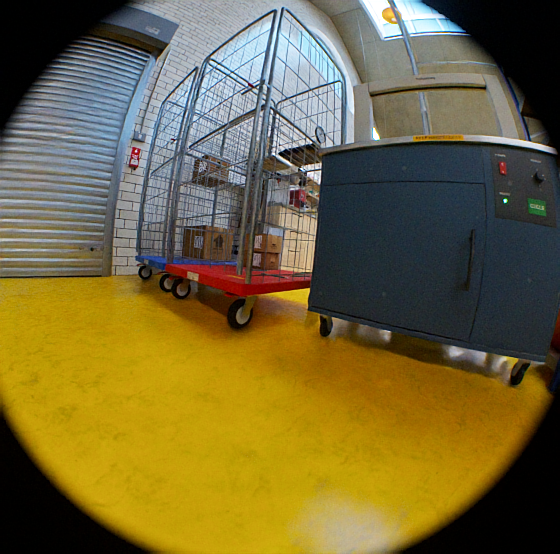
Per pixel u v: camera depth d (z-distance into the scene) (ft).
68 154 3.782
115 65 3.823
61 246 4.118
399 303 2.007
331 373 1.867
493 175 1.313
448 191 1.640
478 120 14.862
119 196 5.378
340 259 2.439
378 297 2.154
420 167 1.808
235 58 7.143
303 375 1.812
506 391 1.183
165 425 1.011
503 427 0.778
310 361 2.091
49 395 0.841
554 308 0.912
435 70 13.119
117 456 0.680
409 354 2.292
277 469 0.829
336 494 0.666
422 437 0.970
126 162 5.298
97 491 0.428
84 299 2.954
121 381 1.300
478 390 1.342
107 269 5.203
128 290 4.086
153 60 4.532
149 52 4.444
